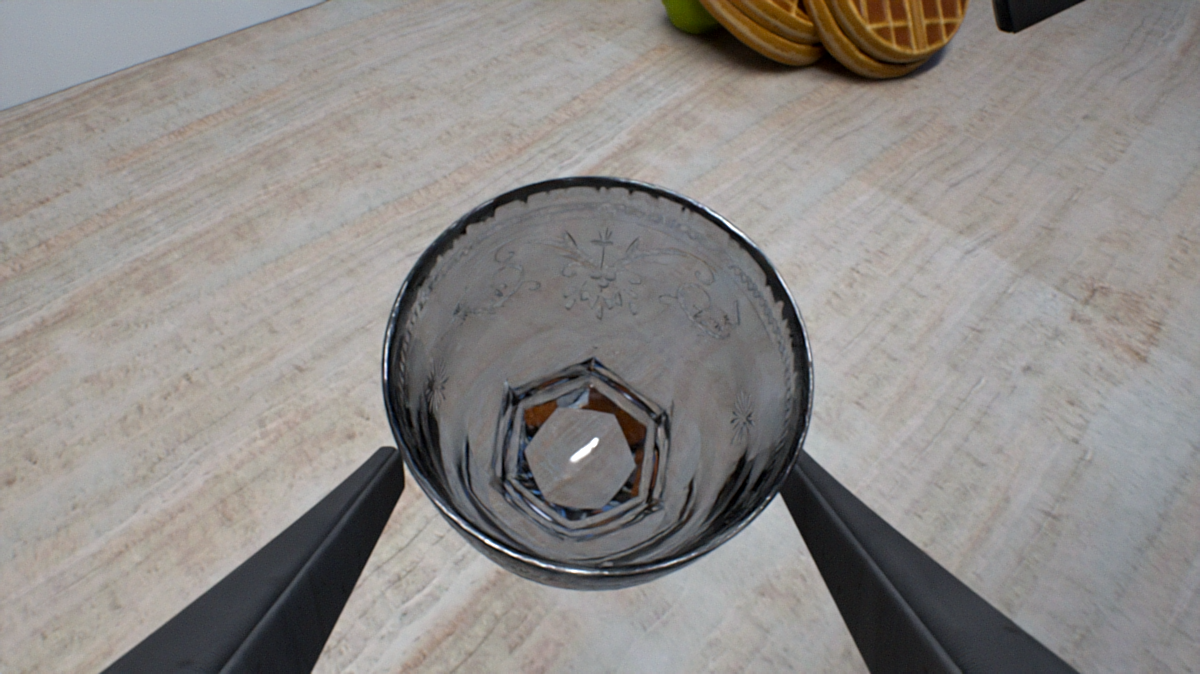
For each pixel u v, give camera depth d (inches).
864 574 3.06
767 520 11.79
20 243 16.49
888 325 14.71
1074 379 13.75
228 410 13.31
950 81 21.32
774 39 20.10
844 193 17.68
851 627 3.21
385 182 18.03
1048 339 14.44
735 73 21.67
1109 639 10.50
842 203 17.41
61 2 19.66
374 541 3.87
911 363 14.03
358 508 3.61
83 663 10.31
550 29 23.65
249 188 17.87
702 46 22.83
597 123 19.83
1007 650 2.39
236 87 21.18
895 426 13.03
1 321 14.84
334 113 20.21
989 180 18.02
